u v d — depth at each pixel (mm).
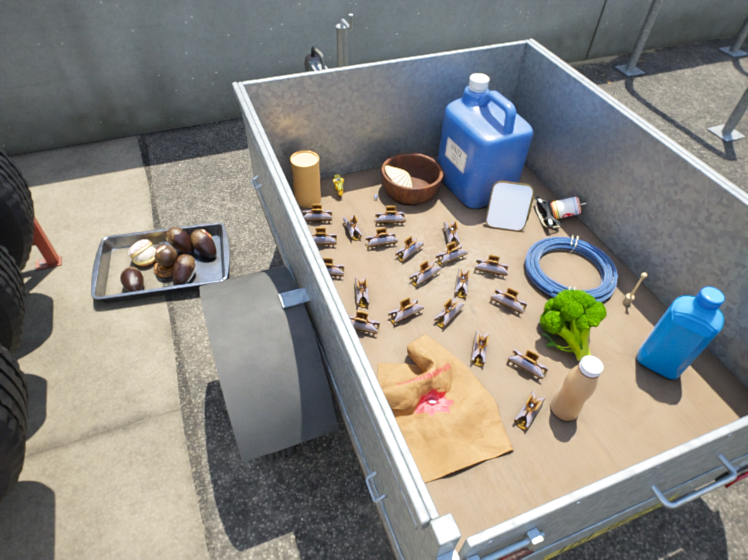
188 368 1520
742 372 1173
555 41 2831
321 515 1252
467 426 1064
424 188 1514
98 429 1381
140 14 2011
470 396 1106
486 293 1344
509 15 2613
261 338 1056
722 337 1198
